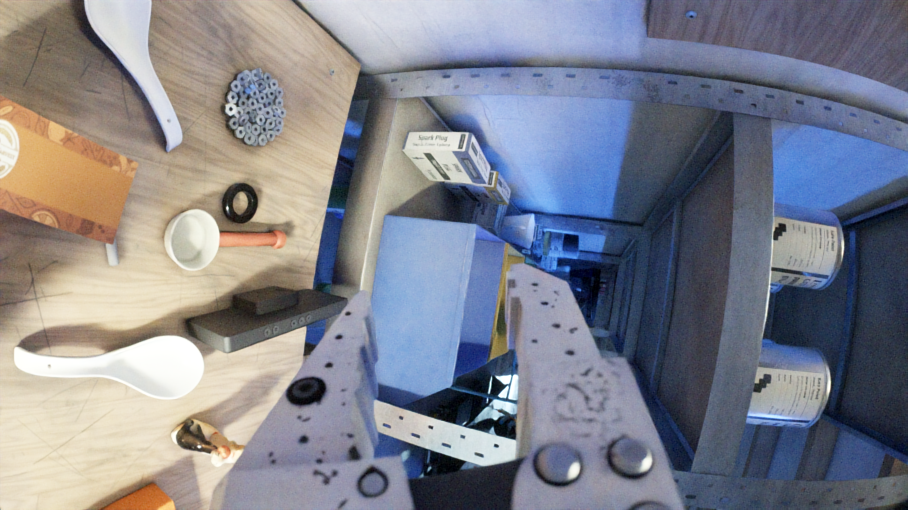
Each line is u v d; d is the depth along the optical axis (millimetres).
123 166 120
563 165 760
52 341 163
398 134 482
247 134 304
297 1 340
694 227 611
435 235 452
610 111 493
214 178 287
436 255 449
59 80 146
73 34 144
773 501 267
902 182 378
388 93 469
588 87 385
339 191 779
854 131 277
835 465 1104
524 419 64
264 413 368
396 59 452
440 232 450
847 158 397
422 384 438
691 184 663
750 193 320
